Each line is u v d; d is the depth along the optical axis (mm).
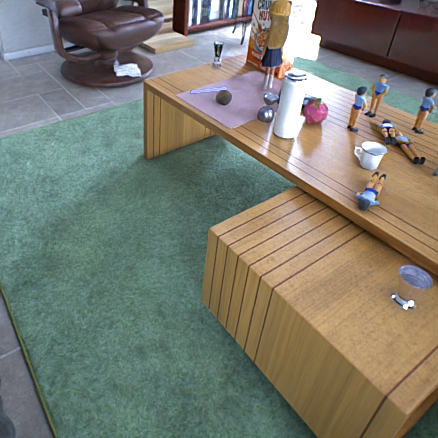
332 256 895
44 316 1134
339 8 2765
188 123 1838
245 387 971
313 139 1234
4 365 1032
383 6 2516
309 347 779
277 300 823
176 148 1870
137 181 1663
